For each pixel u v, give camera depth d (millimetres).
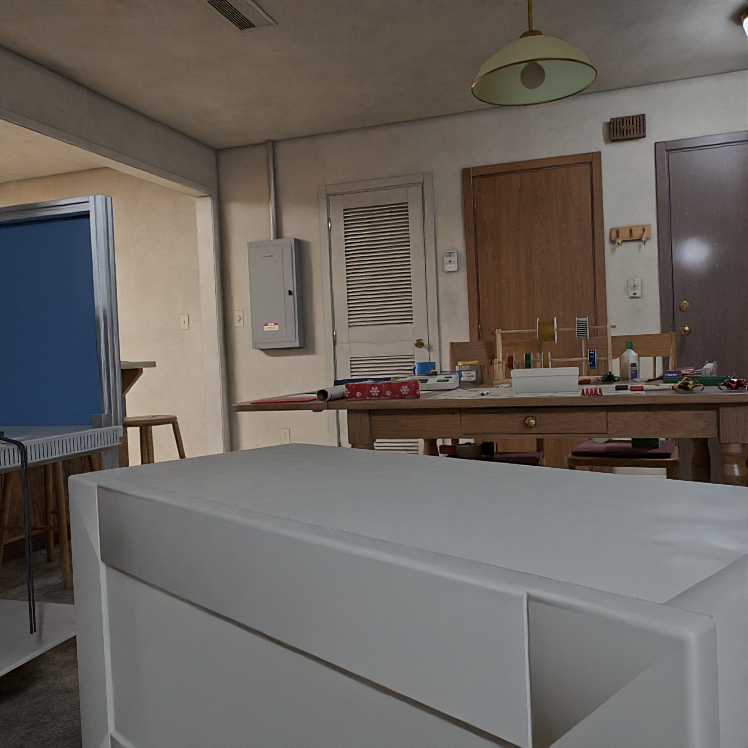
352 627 500
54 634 1812
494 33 3535
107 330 1932
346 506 629
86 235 1989
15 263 2065
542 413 1989
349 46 3611
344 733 522
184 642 694
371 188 4912
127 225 5561
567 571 421
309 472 823
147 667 757
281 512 616
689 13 3412
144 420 3595
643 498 608
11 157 5241
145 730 768
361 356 4985
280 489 724
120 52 3563
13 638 1797
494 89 2519
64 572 2917
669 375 2366
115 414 1947
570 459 2857
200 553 650
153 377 5535
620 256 4420
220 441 5239
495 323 4680
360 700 507
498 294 4667
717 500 588
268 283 5080
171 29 3341
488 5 3244
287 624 556
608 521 535
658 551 453
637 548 461
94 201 1934
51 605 2034
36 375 2057
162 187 5449
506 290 4650
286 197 5123
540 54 2181
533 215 4578
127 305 5587
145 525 730
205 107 4387
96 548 826
